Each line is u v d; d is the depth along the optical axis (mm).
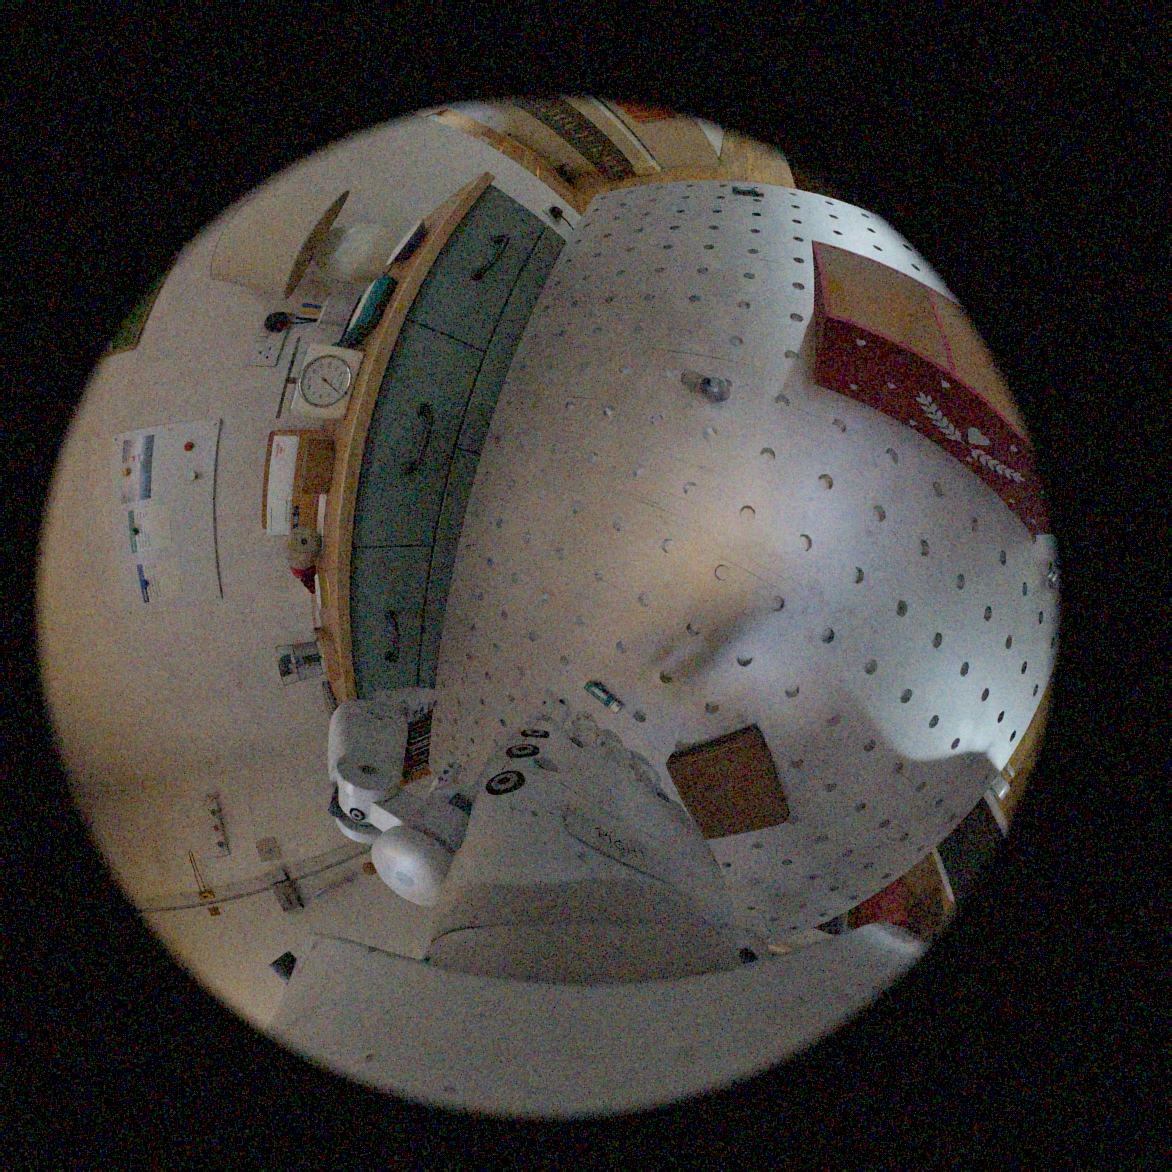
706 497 200
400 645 542
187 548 322
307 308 221
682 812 79
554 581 308
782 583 172
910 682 99
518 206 165
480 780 58
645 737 262
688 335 177
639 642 256
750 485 176
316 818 620
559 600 307
